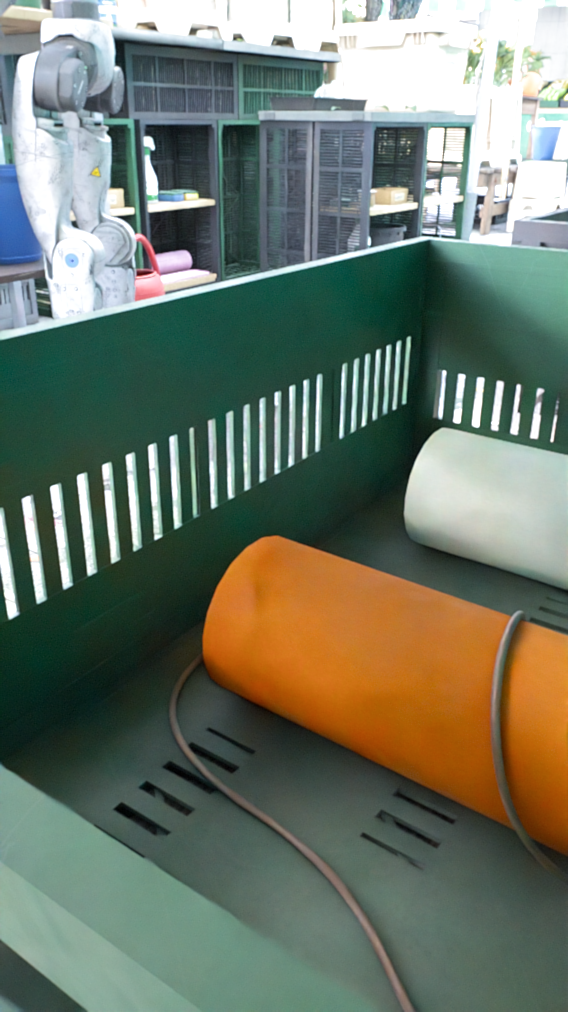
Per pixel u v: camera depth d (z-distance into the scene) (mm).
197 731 436
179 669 485
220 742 428
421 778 372
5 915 111
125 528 448
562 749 325
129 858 106
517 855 364
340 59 3513
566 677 340
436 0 11778
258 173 3488
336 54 3482
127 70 2781
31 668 416
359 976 312
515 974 314
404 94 3089
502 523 547
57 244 1587
